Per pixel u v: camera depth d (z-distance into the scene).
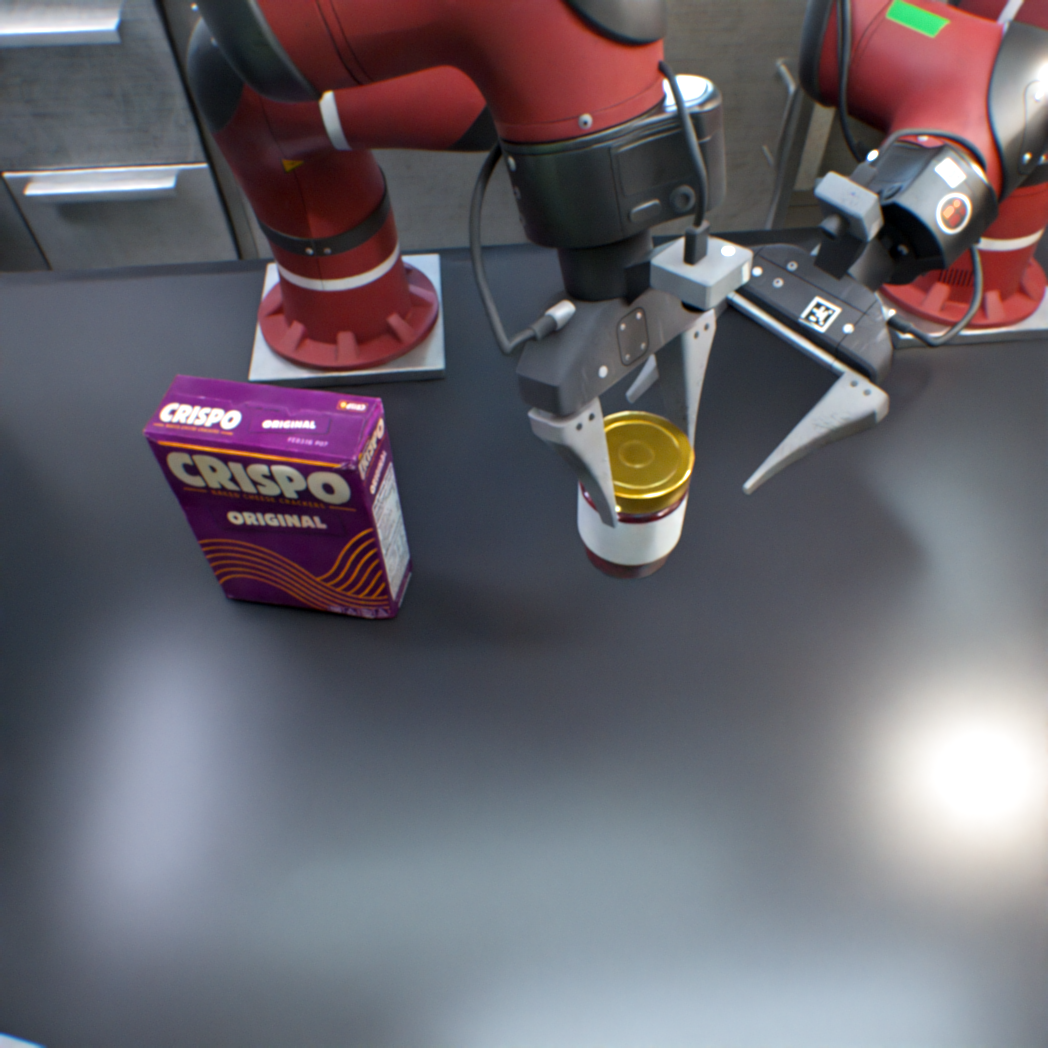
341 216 0.824
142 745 0.672
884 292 1.002
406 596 0.761
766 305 0.574
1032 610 0.752
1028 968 0.573
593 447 0.479
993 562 0.784
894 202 0.519
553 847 0.623
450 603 0.756
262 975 0.570
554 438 0.464
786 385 0.934
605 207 0.396
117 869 0.613
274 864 0.616
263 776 0.657
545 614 0.749
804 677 0.710
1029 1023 0.553
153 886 0.606
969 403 0.916
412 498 0.832
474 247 0.421
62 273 1.067
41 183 1.621
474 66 0.372
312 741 0.675
